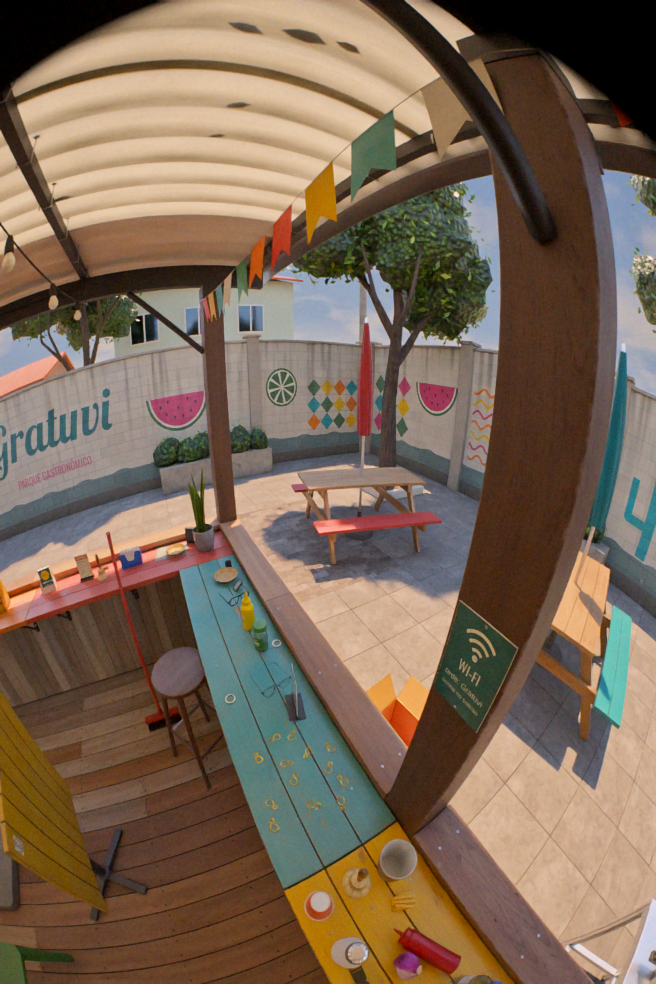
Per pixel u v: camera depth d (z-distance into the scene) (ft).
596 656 7.647
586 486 0.879
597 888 2.613
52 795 3.160
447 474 20.780
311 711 3.681
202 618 5.070
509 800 4.952
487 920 1.511
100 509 19.133
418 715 5.836
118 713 6.981
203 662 4.307
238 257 5.151
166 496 20.035
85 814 4.756
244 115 1.210
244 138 1.525
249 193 2.777
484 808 4.963
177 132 1.213
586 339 0.598
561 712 6.360
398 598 10.768
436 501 18.499
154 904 3.668
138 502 19.519
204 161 1.822
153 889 3.893
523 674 1.451
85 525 17.046
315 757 3.195
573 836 3.790
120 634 7.534
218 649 4.516
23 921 2.367
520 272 0.706
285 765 3.123
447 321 14.664
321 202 1.416
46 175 0.943
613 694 4.793
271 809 2.728
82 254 3.096
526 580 1.129
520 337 0.840
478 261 10.759
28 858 1.682
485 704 1.442
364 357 10.917
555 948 1.017
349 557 13.030
